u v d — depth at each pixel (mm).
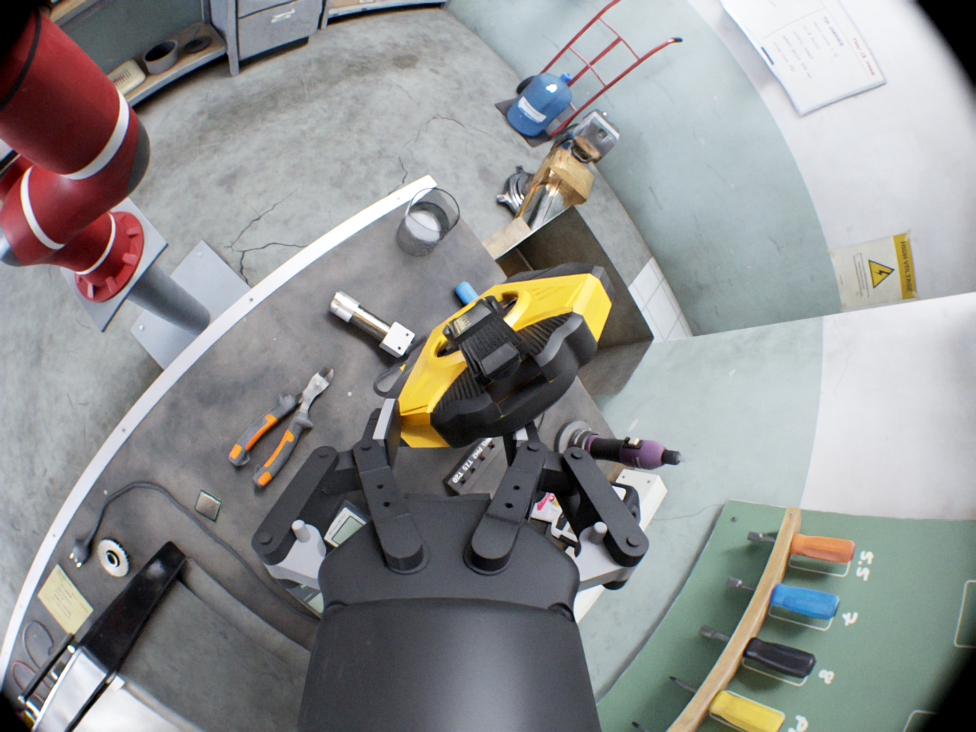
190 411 358
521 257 1103
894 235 743
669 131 1515
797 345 580
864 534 216
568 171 1319
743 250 1678
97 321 394
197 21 741
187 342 1005
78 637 166
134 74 603
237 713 172
